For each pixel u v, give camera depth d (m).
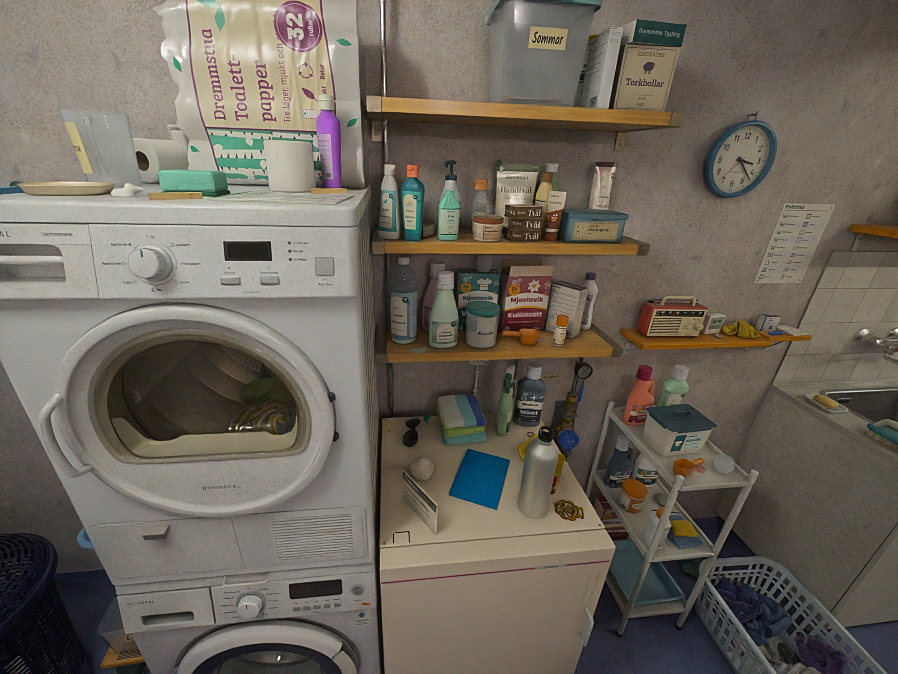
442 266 1.232
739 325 1.467
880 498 1.339
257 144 0.882
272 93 0.843
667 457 1.379
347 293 0.636
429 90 1.096
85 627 1.550
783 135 1.267
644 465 1.658
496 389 1.556
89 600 1.643
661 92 0.966
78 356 0.624
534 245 1.068
